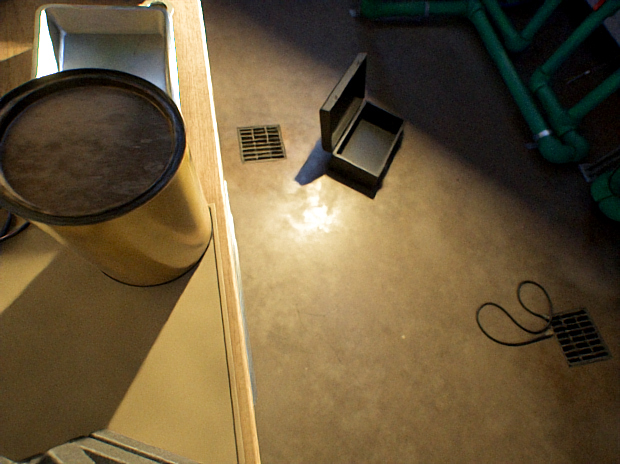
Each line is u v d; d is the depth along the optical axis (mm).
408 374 1201
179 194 254
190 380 320
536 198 1583
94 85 258
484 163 1626
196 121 440
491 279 1392
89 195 224
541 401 1227
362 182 1464
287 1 1903
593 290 1433
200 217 318
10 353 311
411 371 1206
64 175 227
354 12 1932
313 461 1062
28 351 314
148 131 249
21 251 347
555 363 1290
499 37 2017
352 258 1347
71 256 351
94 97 254
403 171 1546
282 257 1312
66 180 226
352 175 1457
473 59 1913
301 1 1919
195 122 439
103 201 223
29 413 296
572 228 1543
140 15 468
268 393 1121
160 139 247
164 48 477
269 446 1063
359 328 1243
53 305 331
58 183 224
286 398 1122
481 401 1198
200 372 324
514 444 1159
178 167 234
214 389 320
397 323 1268
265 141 1538
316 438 1088
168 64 457
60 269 345
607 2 1432
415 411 1157
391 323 1265
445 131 1675
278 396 1121
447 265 1390
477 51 1944
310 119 1598
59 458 184
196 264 362
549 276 1433
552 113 1698
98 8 453
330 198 1444
